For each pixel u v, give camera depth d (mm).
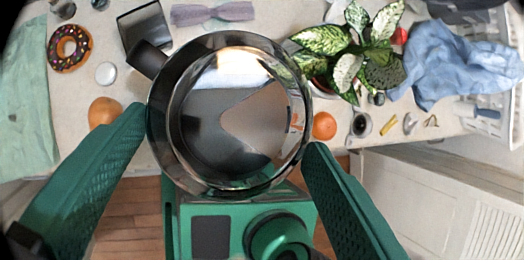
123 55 390
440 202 1029
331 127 510
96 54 369
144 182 1286
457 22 620
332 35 348
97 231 1213
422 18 632
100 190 85
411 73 577
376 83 275
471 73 554
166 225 922
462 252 881
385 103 623
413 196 1208
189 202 633
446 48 583
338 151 1695
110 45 376
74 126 376
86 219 70
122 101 407
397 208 1338
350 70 294
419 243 1182
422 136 708
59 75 344
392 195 1370
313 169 159
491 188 833
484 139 938
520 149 727
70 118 370
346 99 357
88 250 1051
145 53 168
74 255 59
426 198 1119
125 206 1264
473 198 834
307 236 647
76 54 324
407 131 645
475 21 549
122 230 1275
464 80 560
